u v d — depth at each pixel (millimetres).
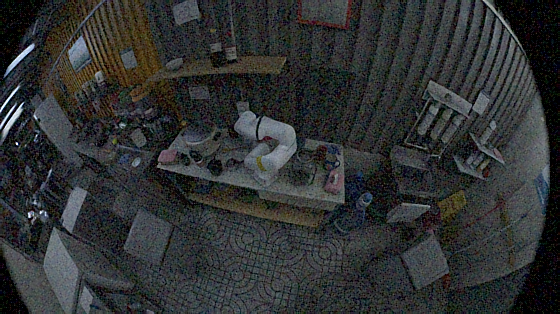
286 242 1635
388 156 1255
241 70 778
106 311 475
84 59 893
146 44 873
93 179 2189
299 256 1541
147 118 1199
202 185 1797
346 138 1304
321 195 1055
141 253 858
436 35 430
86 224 980
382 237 1561
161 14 680
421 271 726
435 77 640
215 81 1146
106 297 605
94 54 874
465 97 591
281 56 909
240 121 798
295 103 1156
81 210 939
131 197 1968
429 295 1001
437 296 948
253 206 1674
